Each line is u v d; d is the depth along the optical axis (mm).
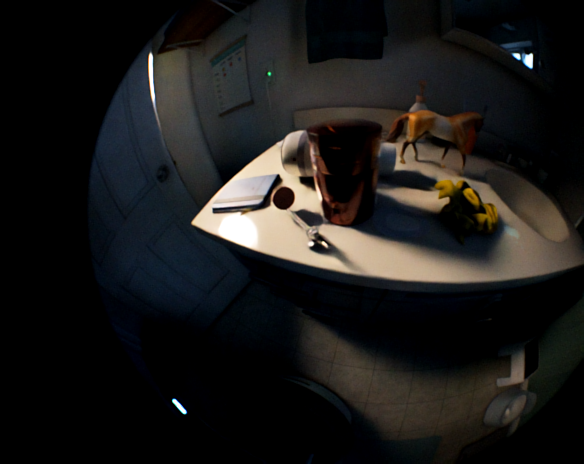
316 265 163
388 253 172
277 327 709
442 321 519
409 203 234
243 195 240
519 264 138
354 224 202
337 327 745
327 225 203
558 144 225
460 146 258
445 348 591
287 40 293
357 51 282
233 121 559
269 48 309
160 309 240
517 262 141
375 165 160
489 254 159
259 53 319
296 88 451
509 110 311
